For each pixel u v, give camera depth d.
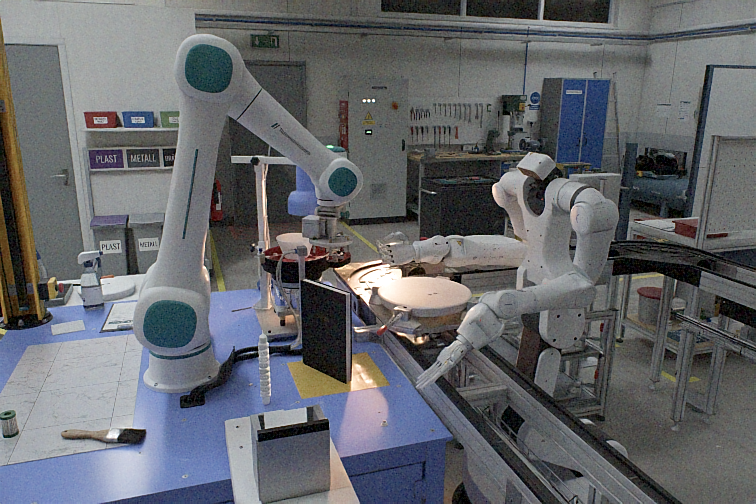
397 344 2.021
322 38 7.502
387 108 7.509
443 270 2.984
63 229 5.094
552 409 1.580
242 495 1.263
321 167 1.813
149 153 5.129
